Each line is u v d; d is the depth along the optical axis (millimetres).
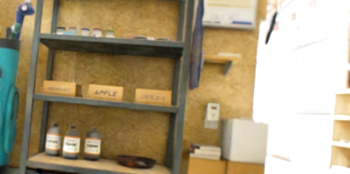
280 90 5633
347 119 3608
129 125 2560
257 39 2457
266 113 6136
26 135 2180
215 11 2494
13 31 2385
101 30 2489
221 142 2378
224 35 2490
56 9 2618
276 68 5880
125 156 2470
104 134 2583
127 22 2592
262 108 6353
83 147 2601
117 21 2603
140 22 2579
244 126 2176
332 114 3703
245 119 2204
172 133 2463
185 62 2061
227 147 2247
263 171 2135
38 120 2658
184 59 2063
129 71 2575
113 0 2614
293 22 5354
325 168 4131
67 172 2610
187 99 2509
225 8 2485
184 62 2062
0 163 2364
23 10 2435
